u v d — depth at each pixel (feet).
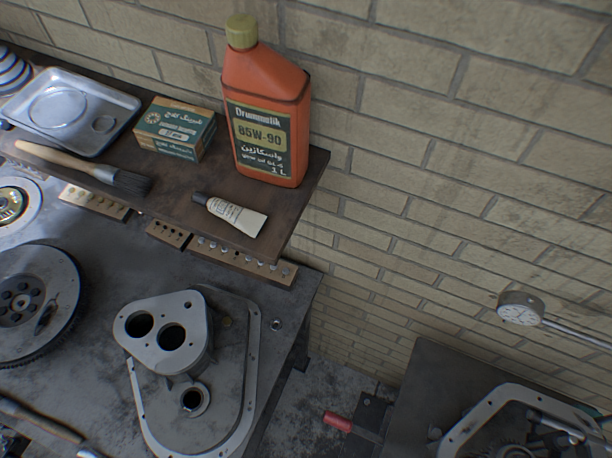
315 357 5.661
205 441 2.629
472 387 3.037
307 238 3.211
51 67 2.498
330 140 2.246
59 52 2.594
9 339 2.873
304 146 1.993
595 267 2.204
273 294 3.297
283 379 4.573
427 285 3.048
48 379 2.979
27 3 2.350
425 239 2.611
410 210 2.444
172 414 2.702
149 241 3.513
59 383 2.967
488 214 2.211
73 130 2.346
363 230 2.811
